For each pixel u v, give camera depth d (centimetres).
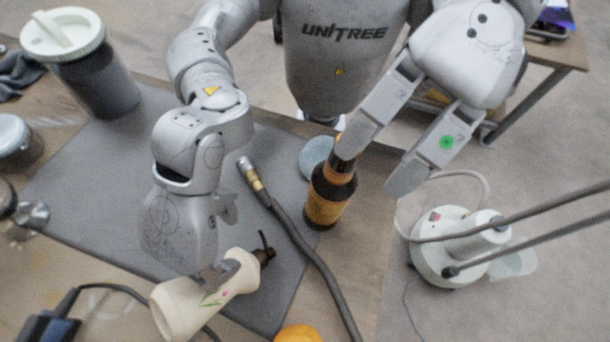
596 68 209.2
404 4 46.7
